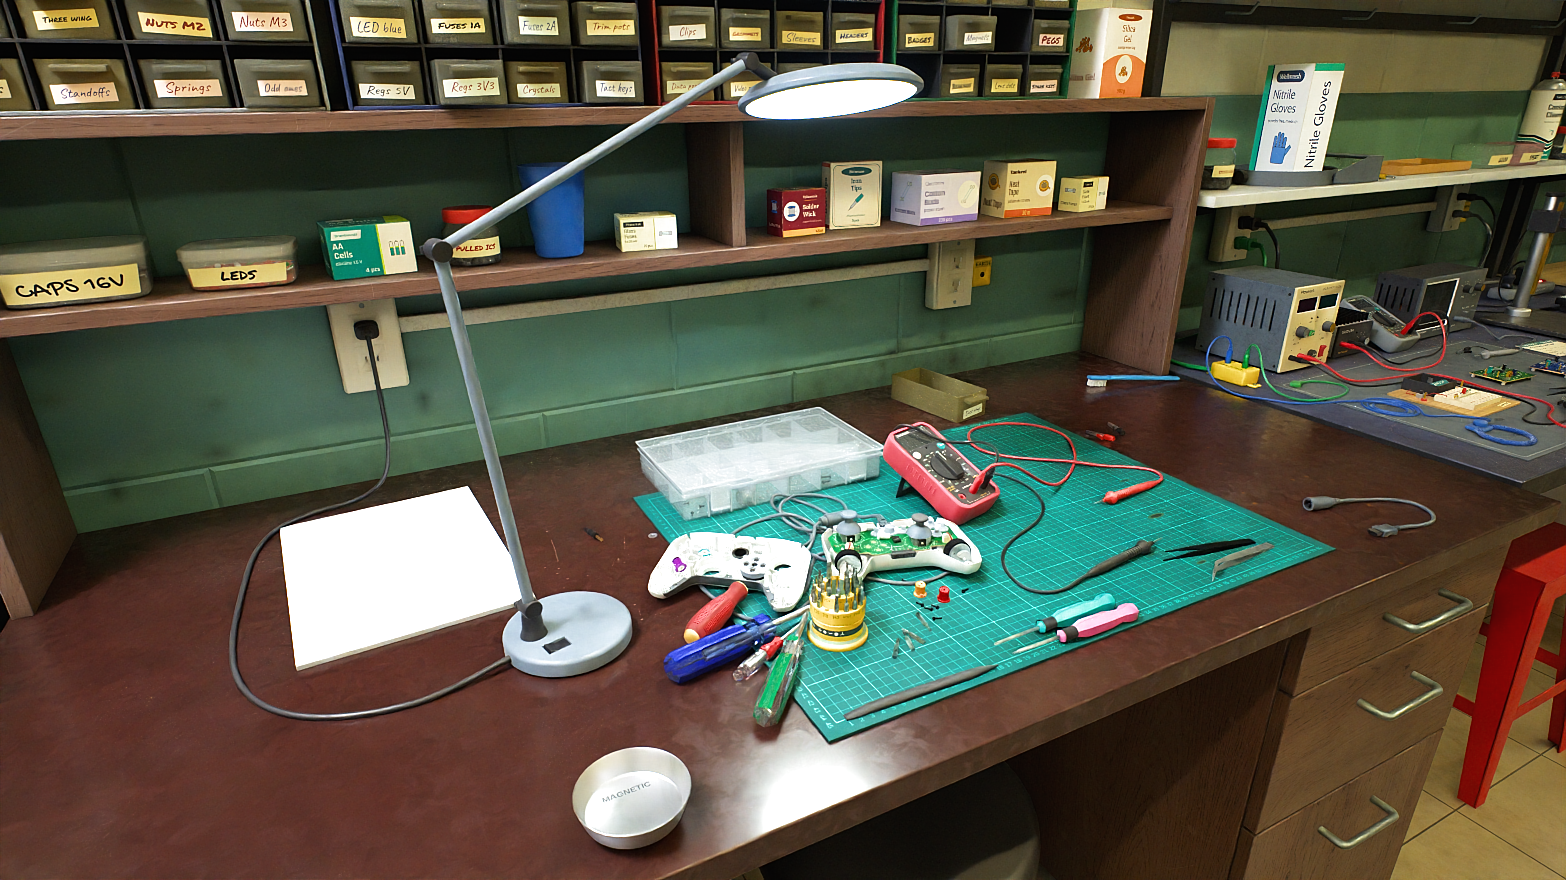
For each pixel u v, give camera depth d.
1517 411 1.296
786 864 0.897
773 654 0.743
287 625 0.805
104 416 0.960
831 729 0.663
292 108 0.805
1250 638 0.785
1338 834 1.117
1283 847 1.048
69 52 0.834
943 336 1.477
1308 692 0.936
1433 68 1.852
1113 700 0.714
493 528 0.971
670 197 1.173
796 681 0.717
